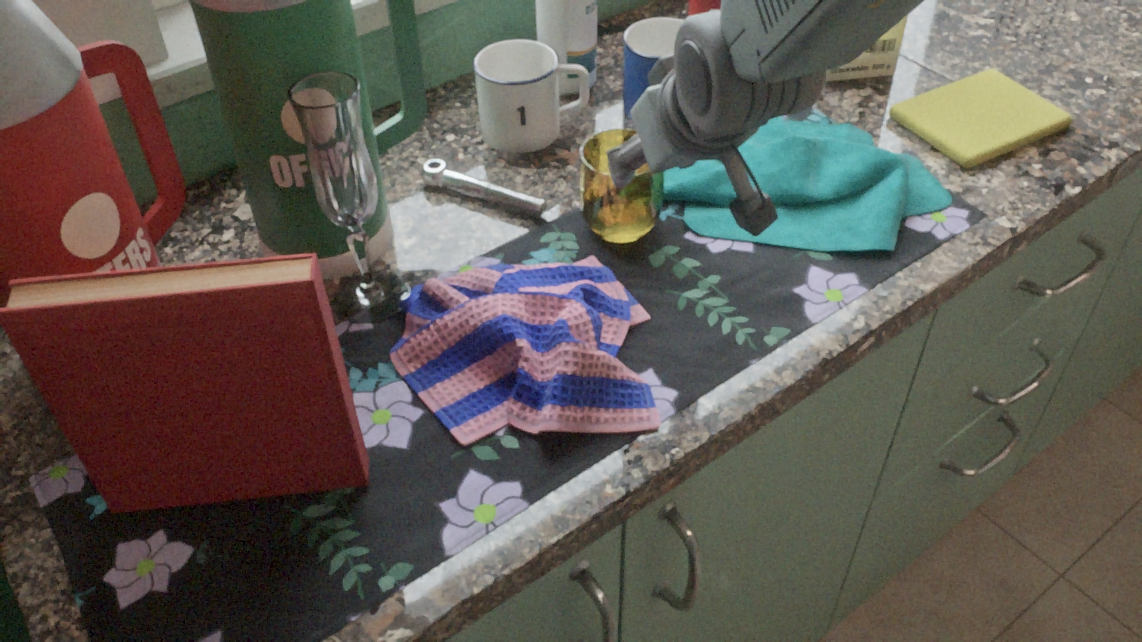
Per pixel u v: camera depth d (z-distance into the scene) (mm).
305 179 829
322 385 655
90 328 595
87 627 656
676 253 920
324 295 625
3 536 711
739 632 1157
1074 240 1120
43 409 799
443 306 839
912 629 1522
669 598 904
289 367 640
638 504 748
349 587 676
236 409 661
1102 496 1690
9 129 620
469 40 1156
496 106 1009
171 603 669
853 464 1071
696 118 615
